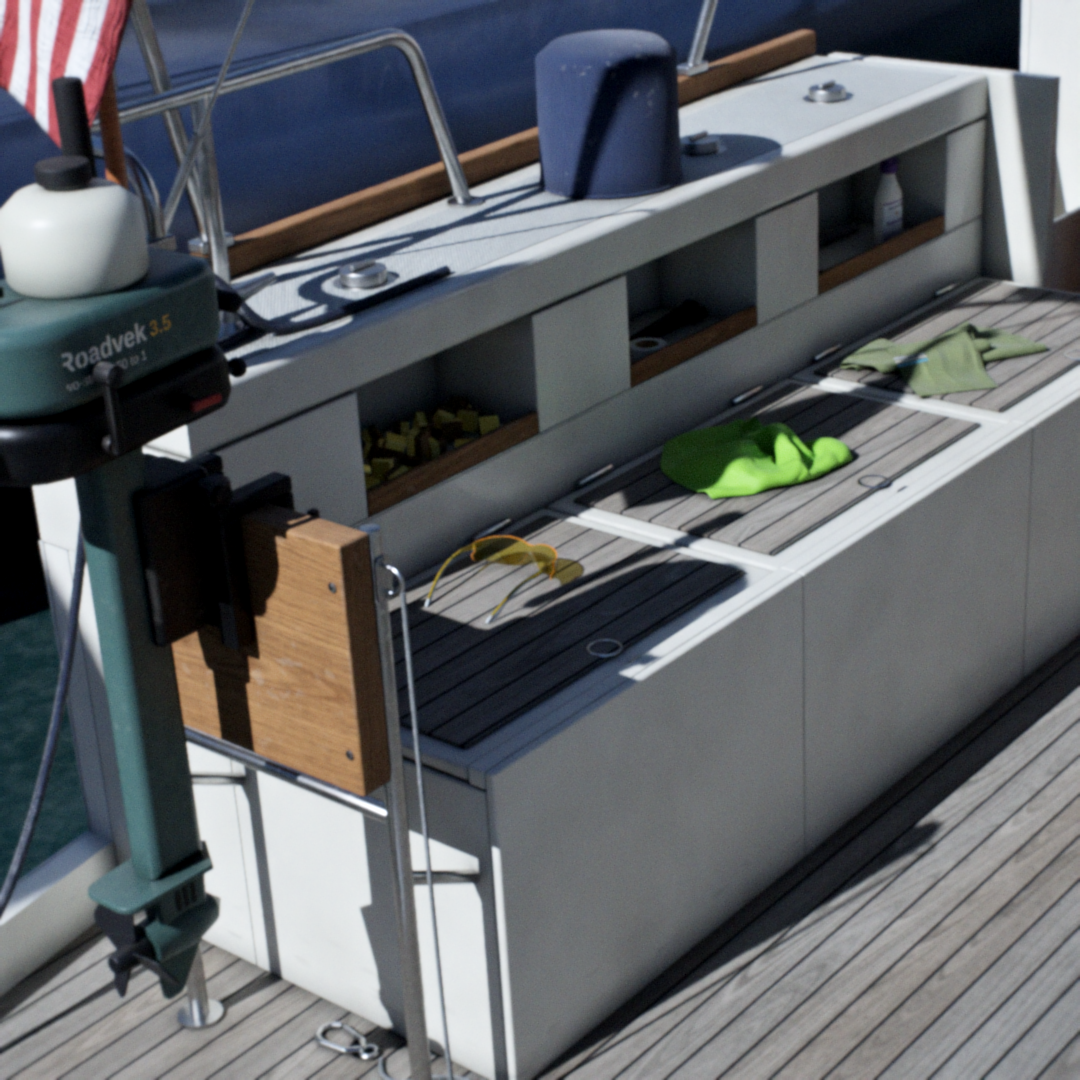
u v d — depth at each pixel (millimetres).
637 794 2738
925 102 3816
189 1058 2775
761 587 2904
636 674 2701
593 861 2694
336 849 2737
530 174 3478
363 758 2344
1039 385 3535
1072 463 3524
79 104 2226
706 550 3040
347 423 2847
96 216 2093
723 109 3805
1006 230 4052
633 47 3269
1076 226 4088
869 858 3111
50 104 2411
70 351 2068
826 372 3645
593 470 3294
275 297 2953
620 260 3228
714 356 3479
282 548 2298
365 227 3248
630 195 3311
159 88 2843
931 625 3265
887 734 3233
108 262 2109
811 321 3683
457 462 3040
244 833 2855
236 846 2878
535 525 3130
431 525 3026
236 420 2690
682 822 2837
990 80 3965
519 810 2547
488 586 2952
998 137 3995
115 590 2275
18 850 2777
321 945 2833
